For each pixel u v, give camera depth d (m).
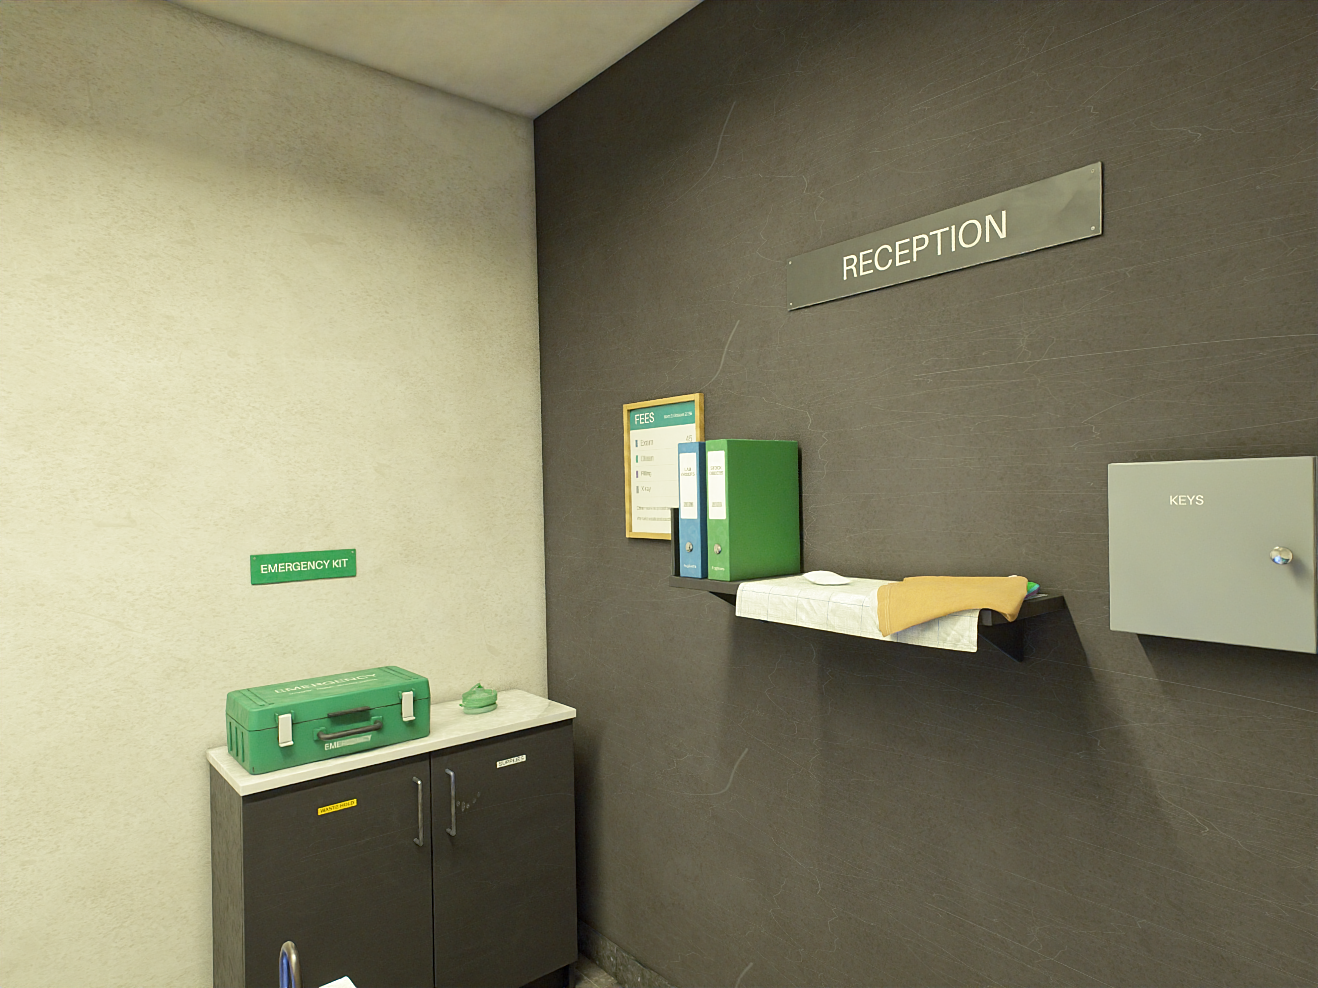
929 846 1.695
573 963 2.501
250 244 2.238
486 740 2.293
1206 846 1.315
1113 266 1.395
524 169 2.777
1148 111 1.350
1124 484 1.309
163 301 2.109
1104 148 1.402
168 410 2.115
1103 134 1.403
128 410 2.061
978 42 1.570
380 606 2.460
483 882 2.287
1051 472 1.482
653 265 2.328
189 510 2.144
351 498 2.406
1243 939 1.282
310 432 2.334
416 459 2.532
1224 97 1.271
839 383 1.838
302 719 2.012
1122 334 1.386
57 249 1.974
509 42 2.322
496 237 2.709
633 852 2.475
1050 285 1.475
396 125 2.496
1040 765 1.513
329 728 2.053
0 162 1.910
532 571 2.792
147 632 2.085
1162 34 1.333
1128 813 1.401
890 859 1.769
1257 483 1.176
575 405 2.651
